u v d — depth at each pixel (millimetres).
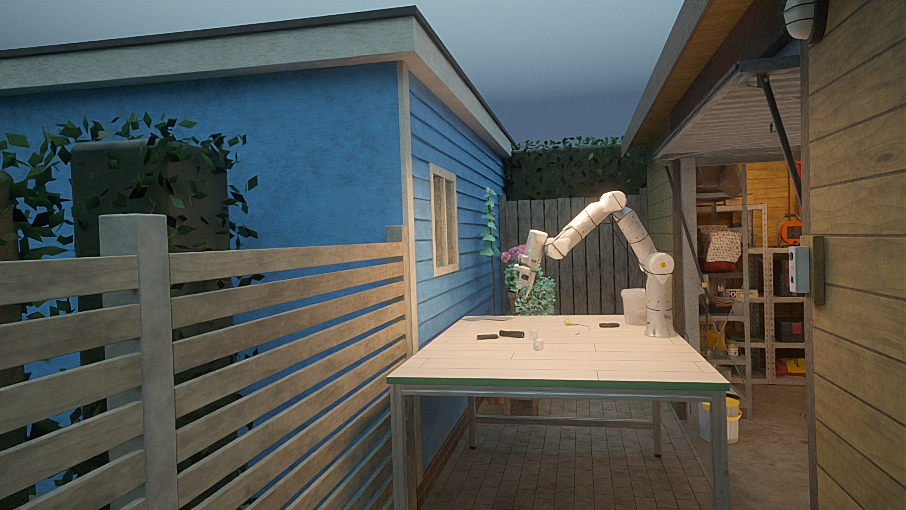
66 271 1015
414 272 3058
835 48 1589
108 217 1185
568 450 3827
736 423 3895
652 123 4822
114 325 1112
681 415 4382
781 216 5692
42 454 967
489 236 4835
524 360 2484
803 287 1720
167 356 1248
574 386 2134
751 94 2447
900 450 1325
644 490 3213
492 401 4911
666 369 2248
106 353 1196
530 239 3072
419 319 3150
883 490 1407
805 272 1718
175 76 3144
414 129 3159
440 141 3764
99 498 1074
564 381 2140
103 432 1085
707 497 3114
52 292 988
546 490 3245
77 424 1039
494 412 4693
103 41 3160
